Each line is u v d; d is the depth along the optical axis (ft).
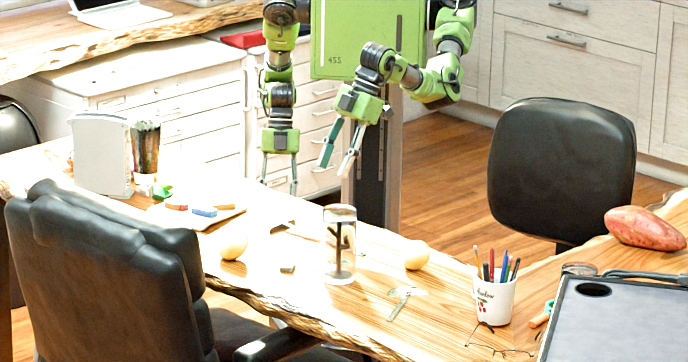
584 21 23.418
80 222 13.263
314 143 21.725
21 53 19.262
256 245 14.472
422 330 13.094
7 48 19.417
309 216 15.062
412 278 13.941
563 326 10.880
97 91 19.179
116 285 13.136
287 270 13.997
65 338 13.870
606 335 10.779
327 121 21.792
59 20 20.447
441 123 25.380
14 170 15.902
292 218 14.890
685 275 11.375
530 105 16.430
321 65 16.310
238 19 21.116
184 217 14.806
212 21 20.824
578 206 16.272
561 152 16.291
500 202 16.617
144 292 12.959
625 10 22.950
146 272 12.850
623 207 14.620
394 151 17.227
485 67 24.709
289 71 16.935
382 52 14.451
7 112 18.968
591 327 10.876
